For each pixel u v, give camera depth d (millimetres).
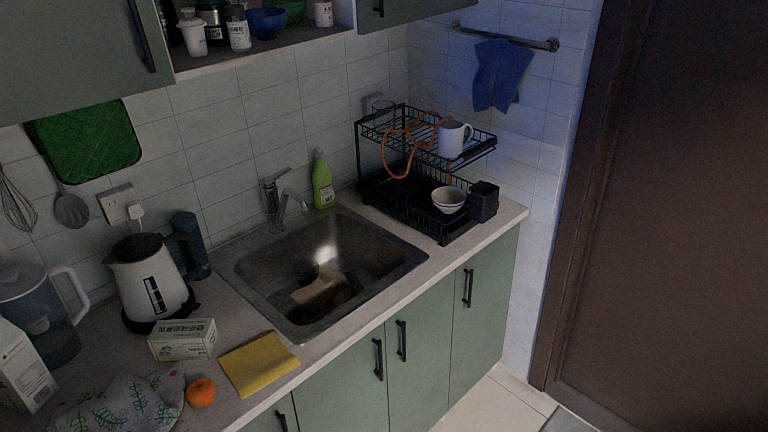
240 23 1058
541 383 2057
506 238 1719
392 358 1471
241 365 1174
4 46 778
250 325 1292
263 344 1223
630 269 1666
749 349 1495
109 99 905
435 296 1515
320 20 1224
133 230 1365
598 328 1867
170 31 1133
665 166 1446
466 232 1607
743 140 1283
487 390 2098
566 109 1481
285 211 1724
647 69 1375
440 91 1811
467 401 2056
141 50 912
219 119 1418
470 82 1696
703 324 1564
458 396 1959
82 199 1214
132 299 1235
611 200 1612
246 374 1148
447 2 1436
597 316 1847
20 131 1103
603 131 1434
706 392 1656
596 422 1962
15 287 1083
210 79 1356
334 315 1309
